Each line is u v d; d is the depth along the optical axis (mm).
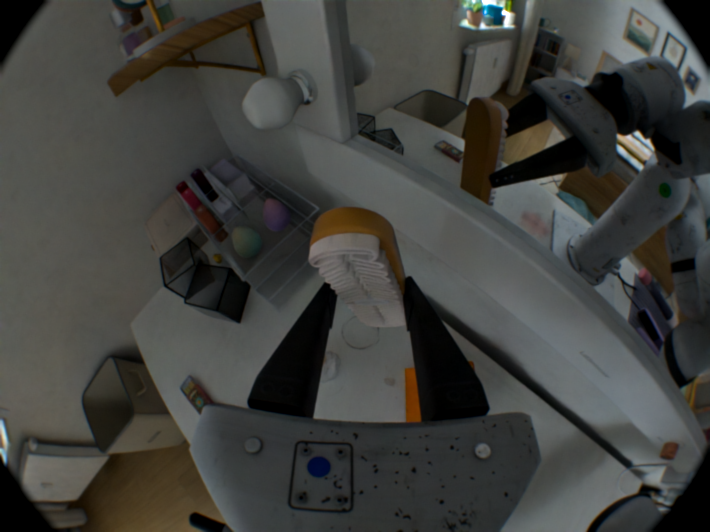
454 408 79
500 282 185
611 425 205
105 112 317
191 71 428
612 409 191
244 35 224
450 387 88
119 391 719
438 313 443
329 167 257
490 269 185
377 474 55
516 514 208
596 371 142
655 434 82
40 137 193
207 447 58
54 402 403
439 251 223
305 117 215
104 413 602
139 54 146
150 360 385
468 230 175
